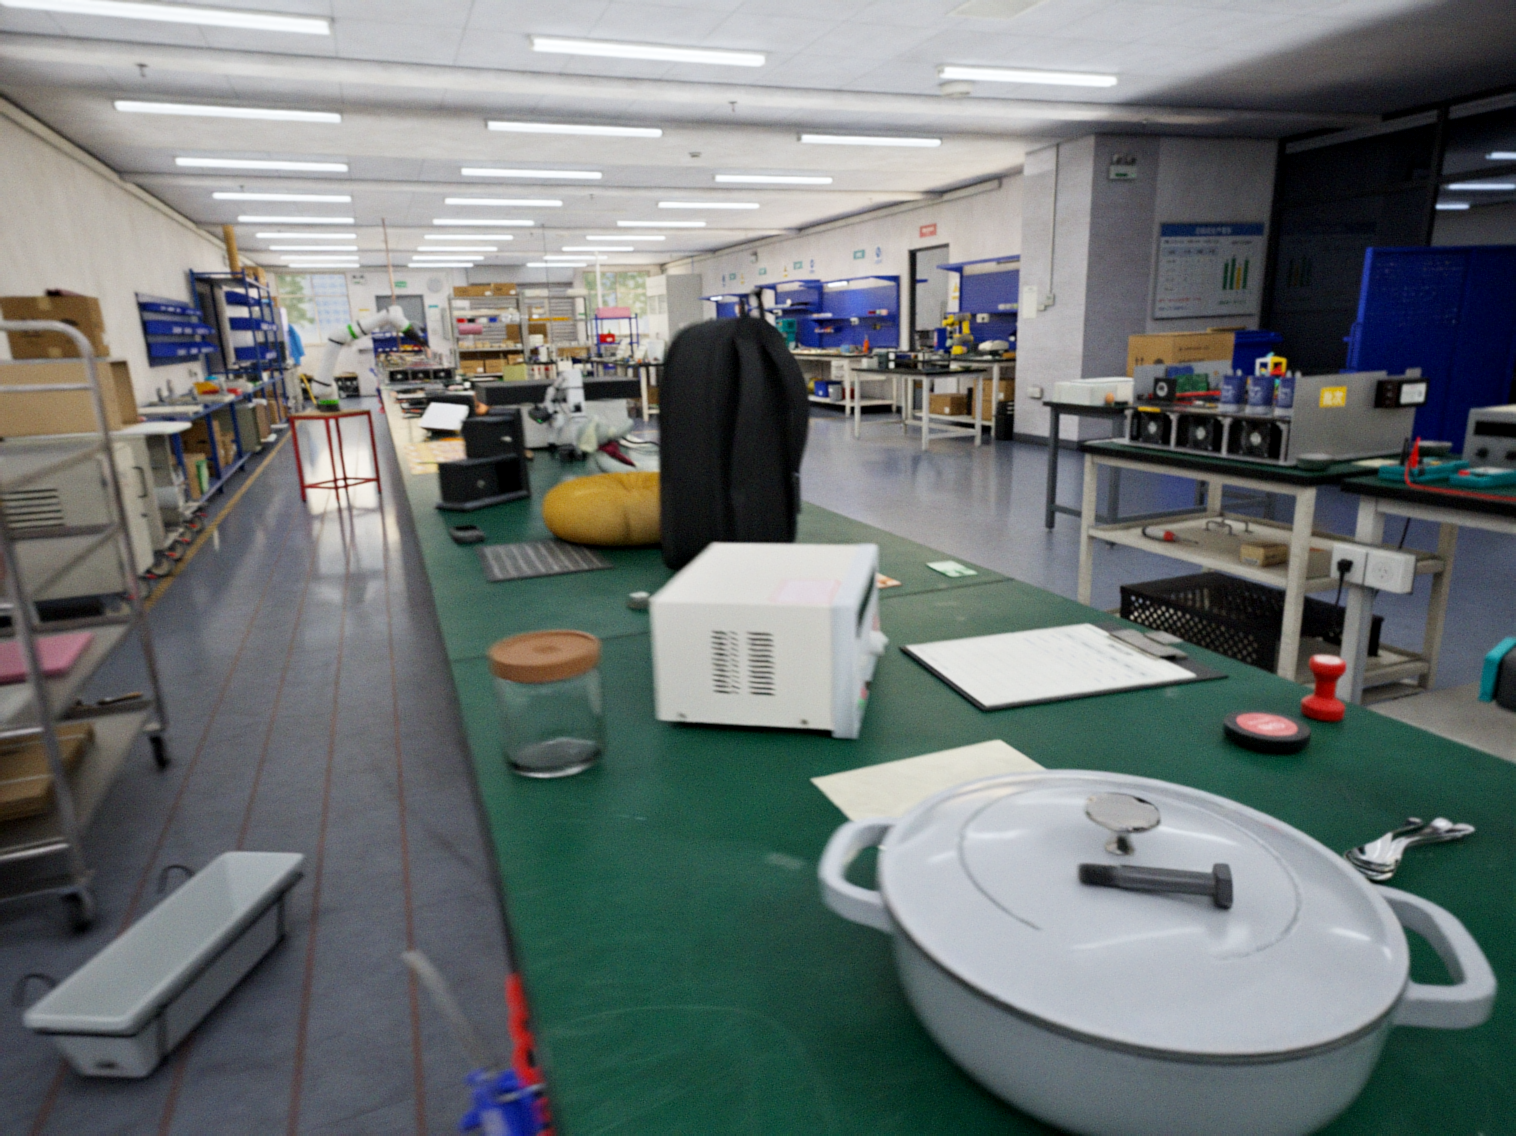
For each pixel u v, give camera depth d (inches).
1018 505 251.02
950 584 61.34
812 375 614.30
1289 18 205.08
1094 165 324.74
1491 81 276.67
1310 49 230.74
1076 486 275.64
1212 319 357.17
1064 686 43.34
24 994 74.89
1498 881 28.41
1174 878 20.84
